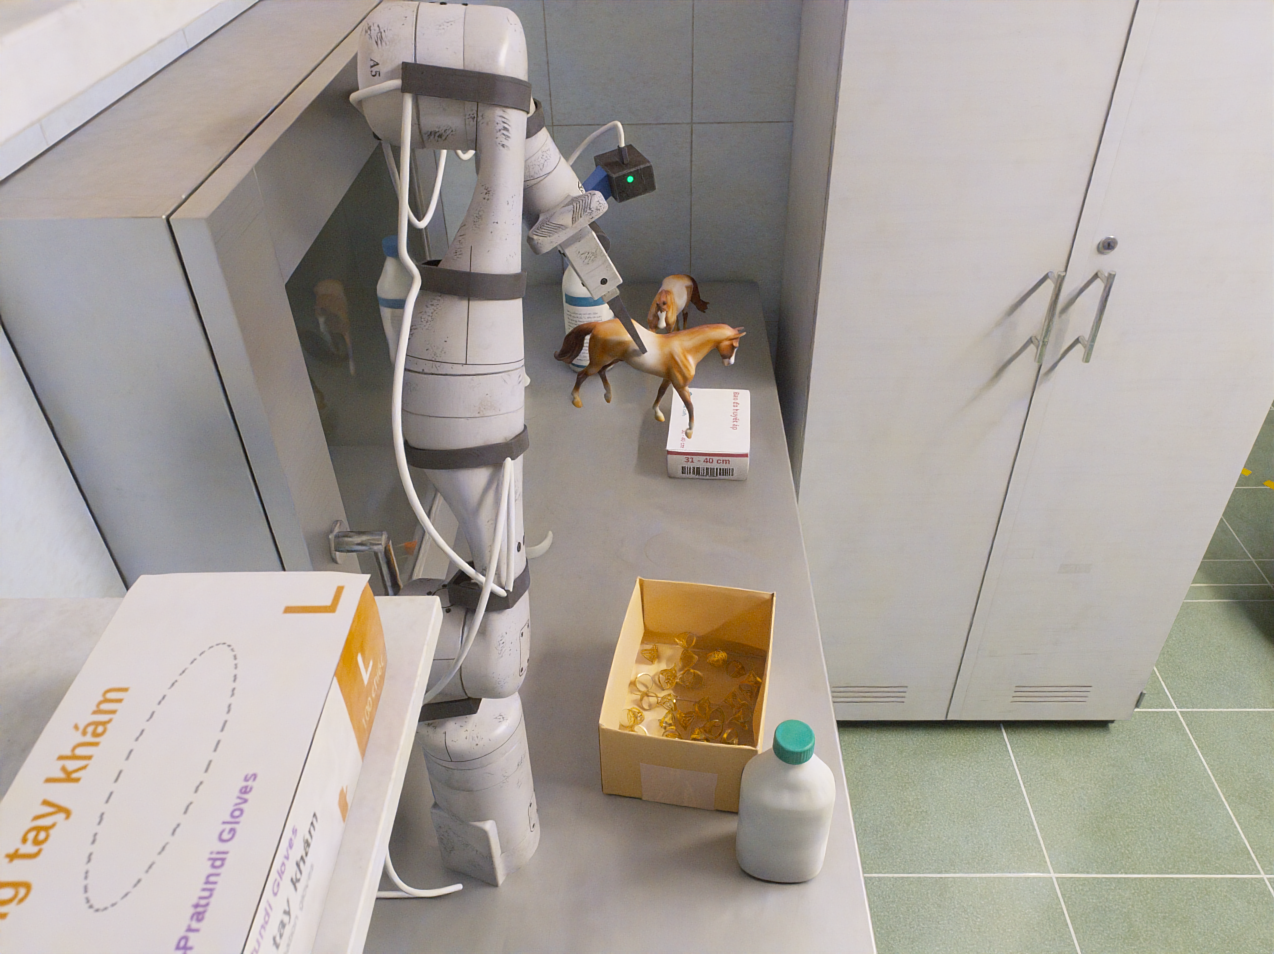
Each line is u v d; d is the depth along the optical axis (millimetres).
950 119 1326
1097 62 1278
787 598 1224
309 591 491
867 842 1948
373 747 498
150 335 618
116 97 746
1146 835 1947
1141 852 1918
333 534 776
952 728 2162
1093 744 2121
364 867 445
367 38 619
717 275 1931
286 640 465
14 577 624
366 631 497
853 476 1702
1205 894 1848
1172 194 1385
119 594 744
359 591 491
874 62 1283
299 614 479
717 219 1860
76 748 418
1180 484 1702
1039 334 1525
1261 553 2586
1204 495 1716
